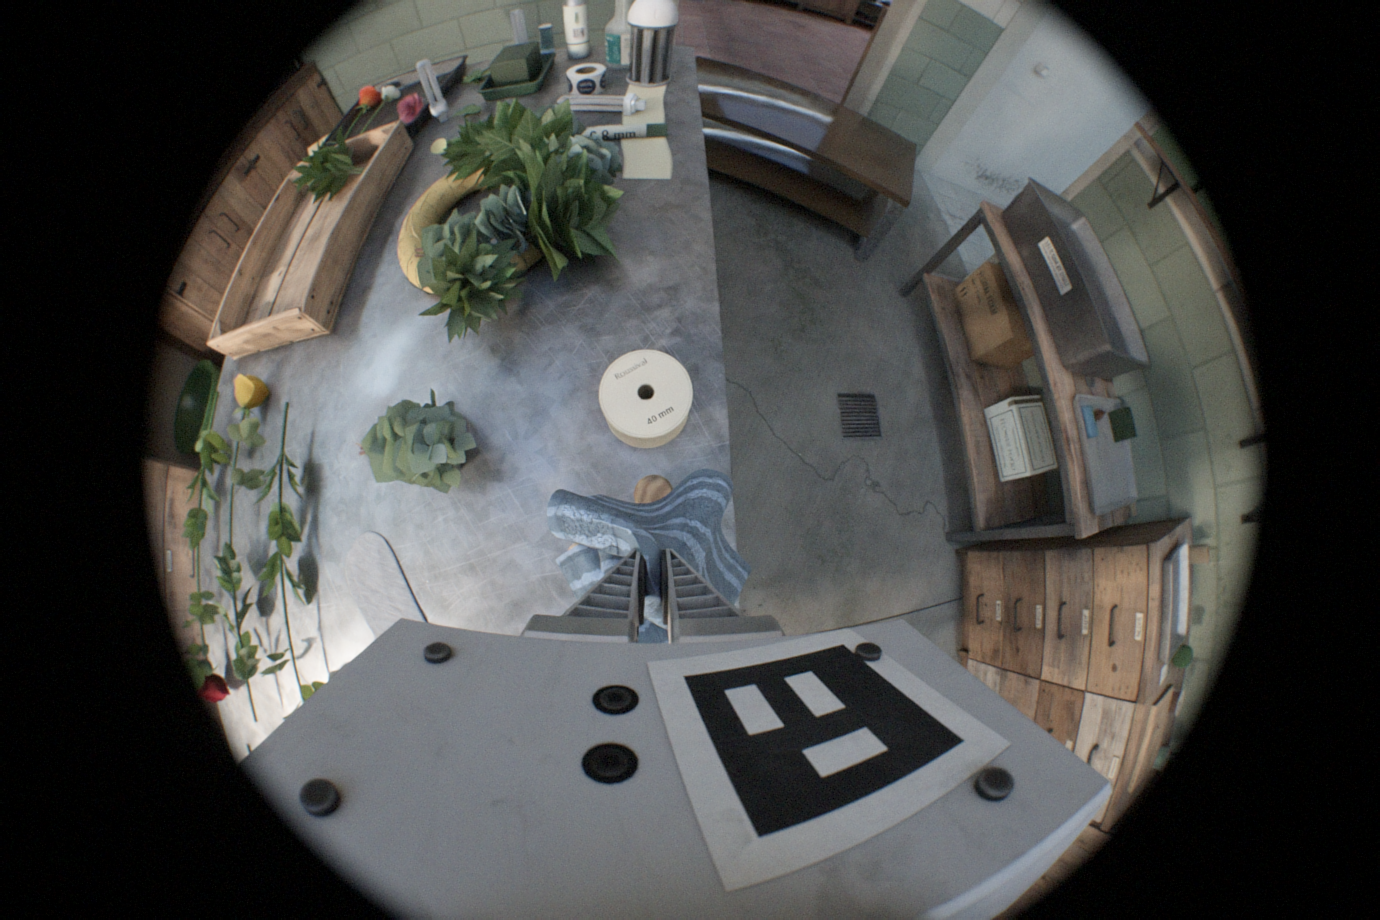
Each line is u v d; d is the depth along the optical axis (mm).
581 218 352
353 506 329
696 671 67
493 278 337
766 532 1293
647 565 159
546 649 70
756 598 1239
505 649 67
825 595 1270
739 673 66
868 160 1224
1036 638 876
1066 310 794
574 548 326
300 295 298
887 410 1462
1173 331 618
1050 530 866
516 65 445
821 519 1328
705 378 416
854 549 1320
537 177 314
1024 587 971
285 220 365
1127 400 862
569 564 329
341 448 339
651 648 75
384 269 394
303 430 332
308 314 309
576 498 186
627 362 362
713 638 86
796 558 1286
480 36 937
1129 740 405
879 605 1286
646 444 391
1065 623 772
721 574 319
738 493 1309
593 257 433
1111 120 943
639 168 477
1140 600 525
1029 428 1128
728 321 1449
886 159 1250
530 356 396
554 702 54
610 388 354
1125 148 558
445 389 374
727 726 51
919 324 1594
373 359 367
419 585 326
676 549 185
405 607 313
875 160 1233
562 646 72
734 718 53
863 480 1382
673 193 473
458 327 325
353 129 449
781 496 1327
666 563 155
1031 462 1097
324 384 349
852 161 1202
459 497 353
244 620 252
